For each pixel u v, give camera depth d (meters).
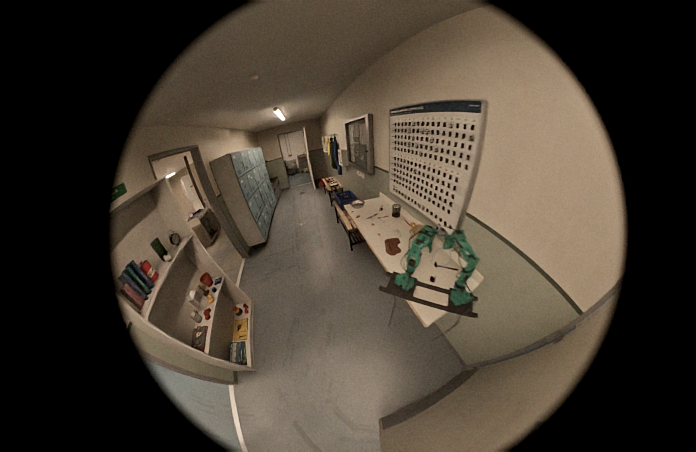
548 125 0.174
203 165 1.092
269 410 0.512
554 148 0.192
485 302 0.670
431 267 0.845
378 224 1.234
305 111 2.623
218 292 0.883
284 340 1.159
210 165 1.243
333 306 1.535
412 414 0.489
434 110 0.594
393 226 1.203
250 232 2.127
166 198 0.444
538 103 0.163
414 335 1.223
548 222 0.297
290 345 1.126
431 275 0.798
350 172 2.505
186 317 0.501
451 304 0.611
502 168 0.438
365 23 0.292
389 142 1.097
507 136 0.355
